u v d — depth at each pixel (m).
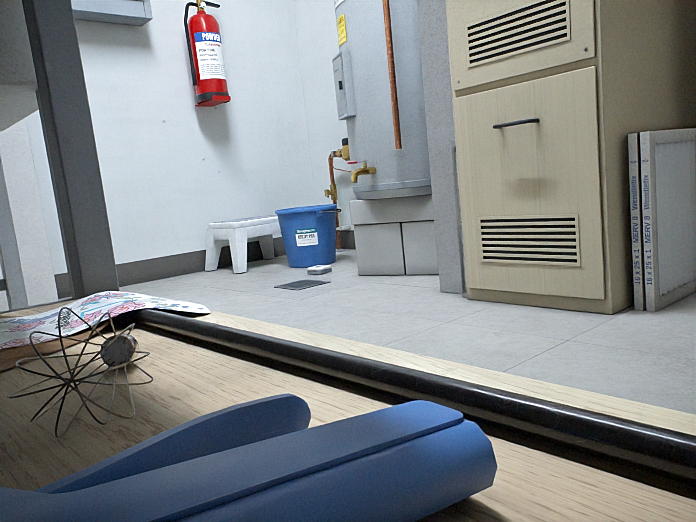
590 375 0.964
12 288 1.252
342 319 1.529
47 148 0.860
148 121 2.631
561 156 1.329
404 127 1.961
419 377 0.277
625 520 0.179
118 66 2.540
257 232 2.673
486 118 1.462
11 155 2.101
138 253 2.620
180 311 0.578
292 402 0.238
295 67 3.142
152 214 2.656
